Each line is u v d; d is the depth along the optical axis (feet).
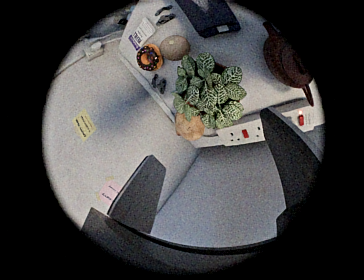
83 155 0.844
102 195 0.877
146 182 0.231
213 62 0.389
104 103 1.089
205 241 0.566
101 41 0.971
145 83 1.252
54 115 0.571
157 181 0.260
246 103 0.762
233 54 0.545
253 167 0.912
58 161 0.569
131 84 1.342
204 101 0.524
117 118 1.184
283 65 0.246
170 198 1.362
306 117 0.358
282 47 0.192
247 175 0.897
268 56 0.321
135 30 0.643
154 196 0.231
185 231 0.770
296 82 0.243
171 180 1.475
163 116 1.578
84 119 0.900
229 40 0.476
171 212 1.116
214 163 1.399
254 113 0.770
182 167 1.620
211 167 1.377
